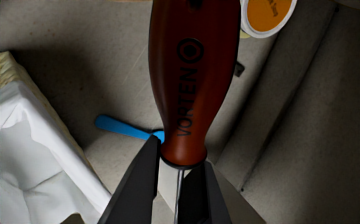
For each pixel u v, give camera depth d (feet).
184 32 0.265
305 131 1.770
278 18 1.260
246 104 2.040
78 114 1.433
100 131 1.559
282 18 1.274
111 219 0.272
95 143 1.585
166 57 0.283
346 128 1.559
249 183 2.107
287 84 1.786
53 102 1.328
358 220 1.469
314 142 1.720
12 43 1.086
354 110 1.521
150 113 1.666
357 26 1.485
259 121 1.954
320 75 1.687
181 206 0.422
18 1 1.009
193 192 0.411
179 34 0.267
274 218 1.929
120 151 1.709
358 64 1.495
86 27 1.217
